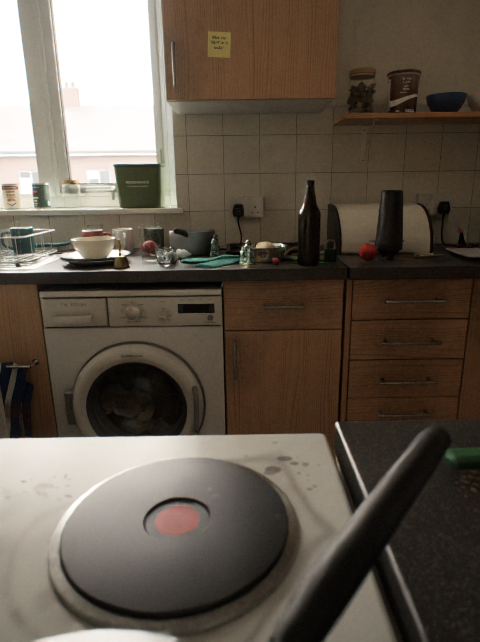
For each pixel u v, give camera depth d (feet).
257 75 5.287
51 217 6.718
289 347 5.279
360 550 0.695
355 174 6.598
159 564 1.104
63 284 5.408
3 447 1.671
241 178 6.598
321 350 5.292
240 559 1.116
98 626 0.979
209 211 6.717
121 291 5.055
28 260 5.384
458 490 1.340
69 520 1.255
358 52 6.181
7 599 1.051
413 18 6.080
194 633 0.964
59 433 5.514
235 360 5.200
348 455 1.531
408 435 1.637
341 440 1.630
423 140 6.485
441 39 6.149
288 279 4.998
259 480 1.414
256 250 5.298
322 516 1.301
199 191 6.640
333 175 6.599
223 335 5.373
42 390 5.392
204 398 5.425
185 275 4.976
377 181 6.627
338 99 6.333
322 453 1.606
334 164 6.559
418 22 6.093
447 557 1.100
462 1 6.033
